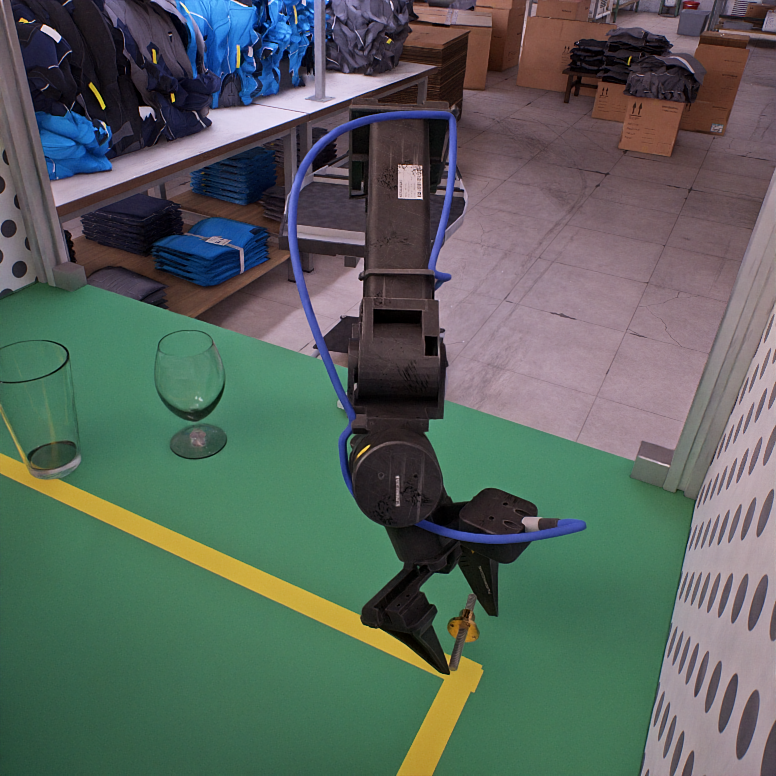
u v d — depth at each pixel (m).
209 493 0.821
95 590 0.700
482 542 0.487
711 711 0.381
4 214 1.145
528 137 5.607
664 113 5.201
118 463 0.857
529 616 0.698
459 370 2.722
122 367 1.031
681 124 6.042
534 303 3.219
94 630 0.662
